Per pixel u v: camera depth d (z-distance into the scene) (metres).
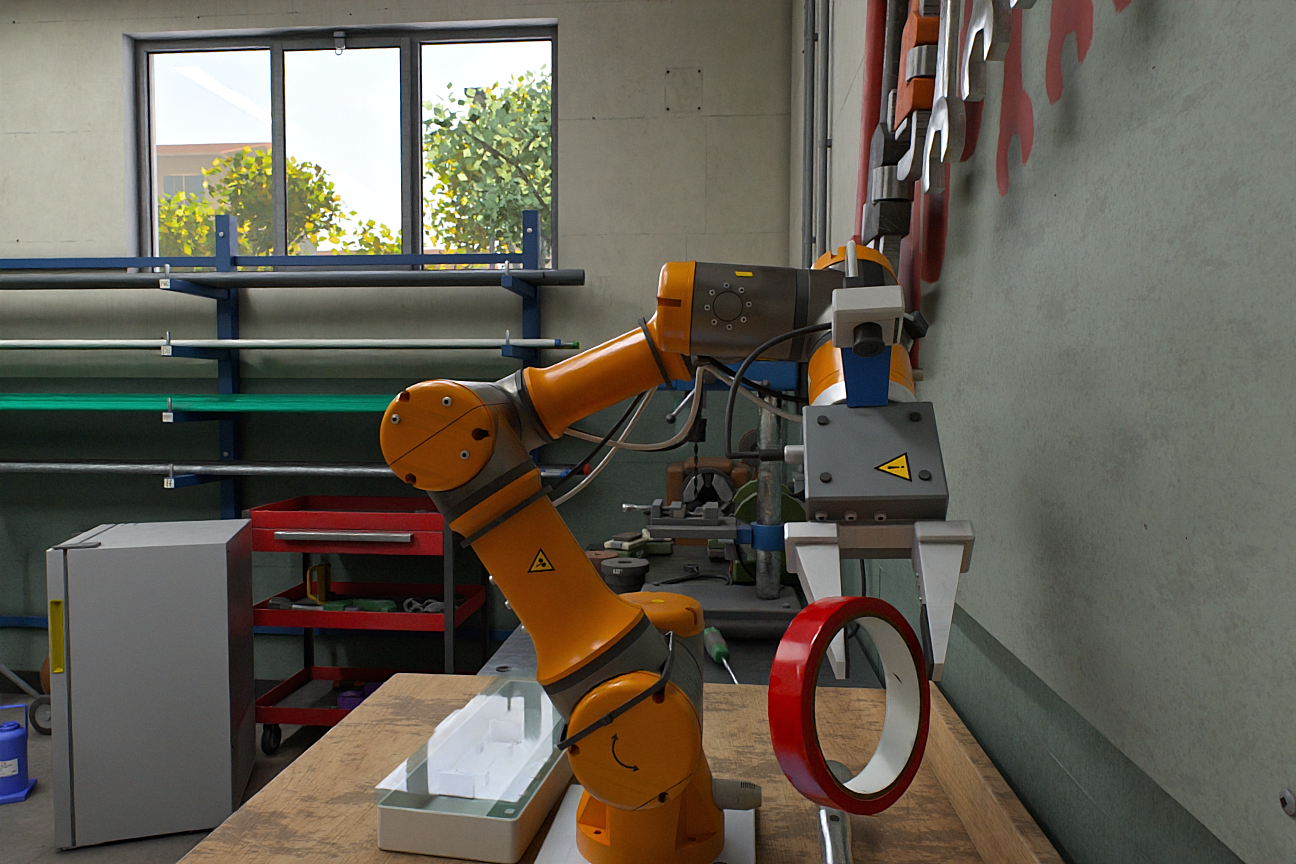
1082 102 0.524
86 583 2.372
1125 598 0.464
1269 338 0.344
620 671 0.567
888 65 0.873
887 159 0.837
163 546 2.424
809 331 0.522
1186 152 0.406
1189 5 0.404
